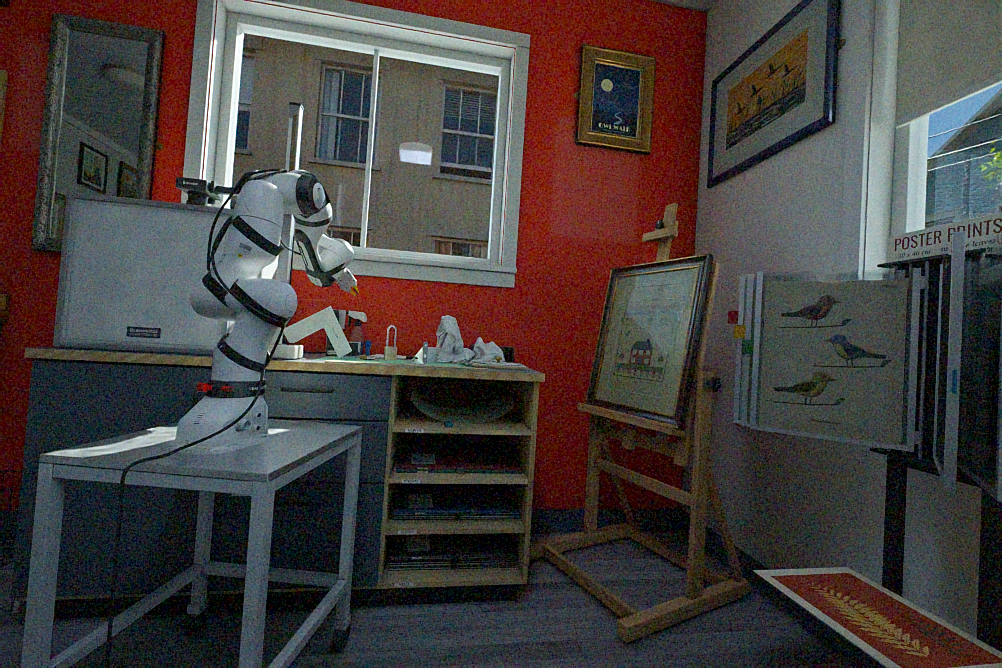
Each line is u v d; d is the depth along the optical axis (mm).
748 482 1782
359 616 1396
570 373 2131
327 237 1559
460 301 2044
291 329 1445
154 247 1334
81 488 1252
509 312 2084
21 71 1757
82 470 843
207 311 1039
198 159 1846
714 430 2010
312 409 1362
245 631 812
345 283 1731
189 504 1299
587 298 2151
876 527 1276
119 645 1210
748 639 1404
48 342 1759
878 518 1272
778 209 1722
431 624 1380
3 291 1735
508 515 1556
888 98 1387
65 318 1291
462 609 1465
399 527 1442
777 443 1650
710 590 1564
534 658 1260
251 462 879
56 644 1199
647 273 1821
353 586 1375
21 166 1752
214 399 991
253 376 1043
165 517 1288
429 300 2020
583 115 2129
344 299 1956
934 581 1126
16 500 1733
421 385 1989
